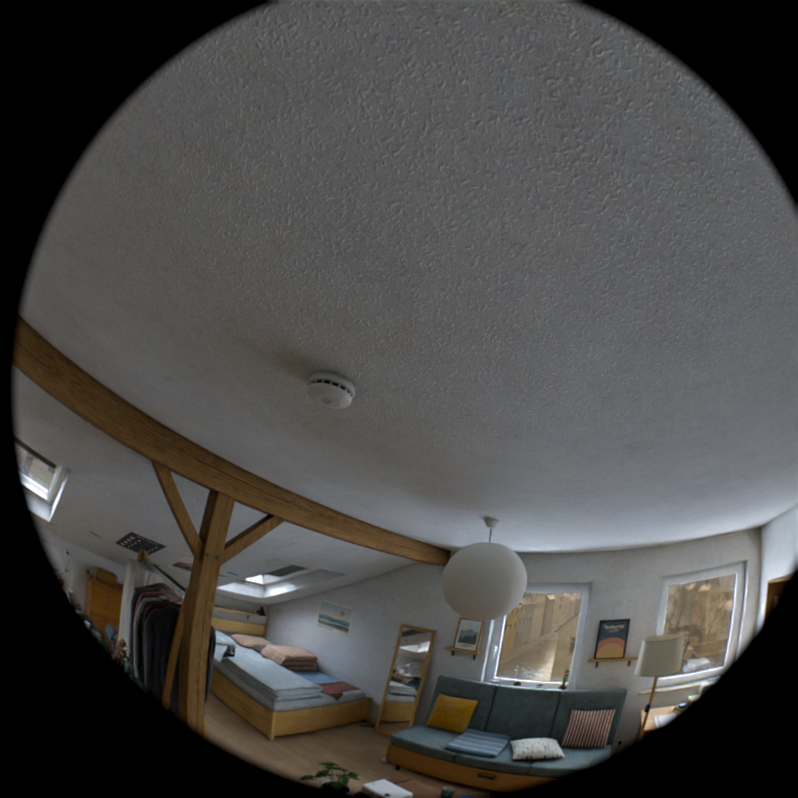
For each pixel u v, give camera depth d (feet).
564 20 0.588
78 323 2.506
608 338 1.836
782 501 4.585
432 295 1.799
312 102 0.968
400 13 0.656
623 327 1.737
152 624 4.168
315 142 1.123
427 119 1.016
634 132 0.873
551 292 1.643
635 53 0.607
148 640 3.920
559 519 5.868
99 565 8.202
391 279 1.741
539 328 1.878
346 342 2.254
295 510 7.084
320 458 4.529
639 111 0.795
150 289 1.976
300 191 1.331
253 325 2.222
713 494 4.118
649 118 0.802
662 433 2.674
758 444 2.599
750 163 0.742
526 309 1.774
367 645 11.752
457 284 1.708
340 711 8.828
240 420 3.862
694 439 2.689
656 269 1.365
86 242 1.543
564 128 0.949
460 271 1.634
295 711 7.393
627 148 0.938
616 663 7.579
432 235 1.477
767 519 6.170
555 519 5.889
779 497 4.310
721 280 1.280
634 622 8.067
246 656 10.474
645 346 1.822
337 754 6.442
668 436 2.706
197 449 5.398
